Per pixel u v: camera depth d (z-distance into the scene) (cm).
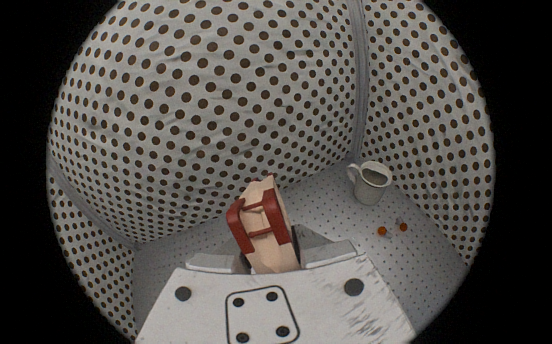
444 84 10.4
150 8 7.5
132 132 19.3
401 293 13.6
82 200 16.2
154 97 18.3
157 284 24.1
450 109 11.5
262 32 18.8
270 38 20.0
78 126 10.4
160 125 21.6
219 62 19.9
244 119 28.2
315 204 38.7
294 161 40.3
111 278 15.3
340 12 18.3
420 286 11.9
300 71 26.1
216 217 41.4
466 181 10.5
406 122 24.8
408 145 26.6
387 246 23.6
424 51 10.7
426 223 22.3
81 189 15.6
